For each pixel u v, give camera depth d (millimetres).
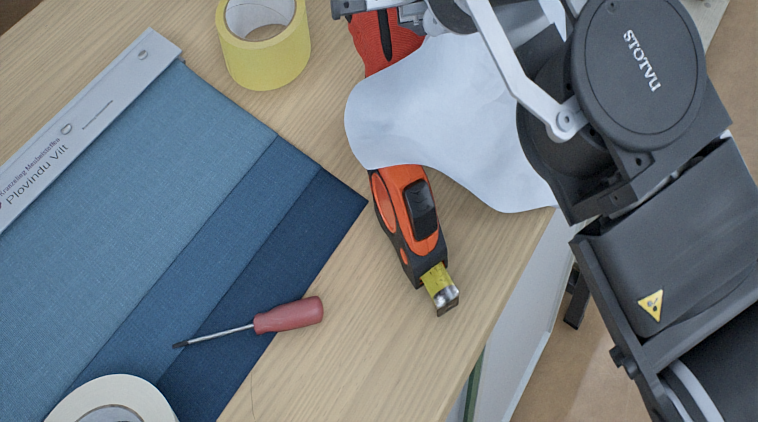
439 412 493
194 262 569
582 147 295
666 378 292
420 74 584
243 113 656
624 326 293
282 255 570
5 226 584
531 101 278
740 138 1765
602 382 1437
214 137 641
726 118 275
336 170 617
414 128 581
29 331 542
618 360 318
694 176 272
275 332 532
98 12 756
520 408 1417
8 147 655
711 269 270
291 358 521
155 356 525
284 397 505
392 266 560
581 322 1513
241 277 561
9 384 518
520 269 561
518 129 338
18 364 527
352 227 583
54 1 771
